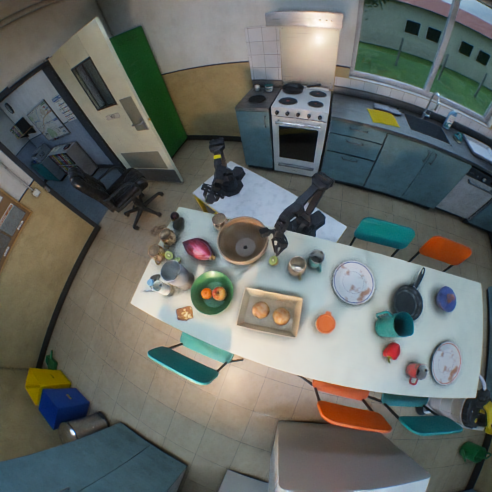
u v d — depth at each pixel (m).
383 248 1.756
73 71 1.083
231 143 2.803
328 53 1.304
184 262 1.156
